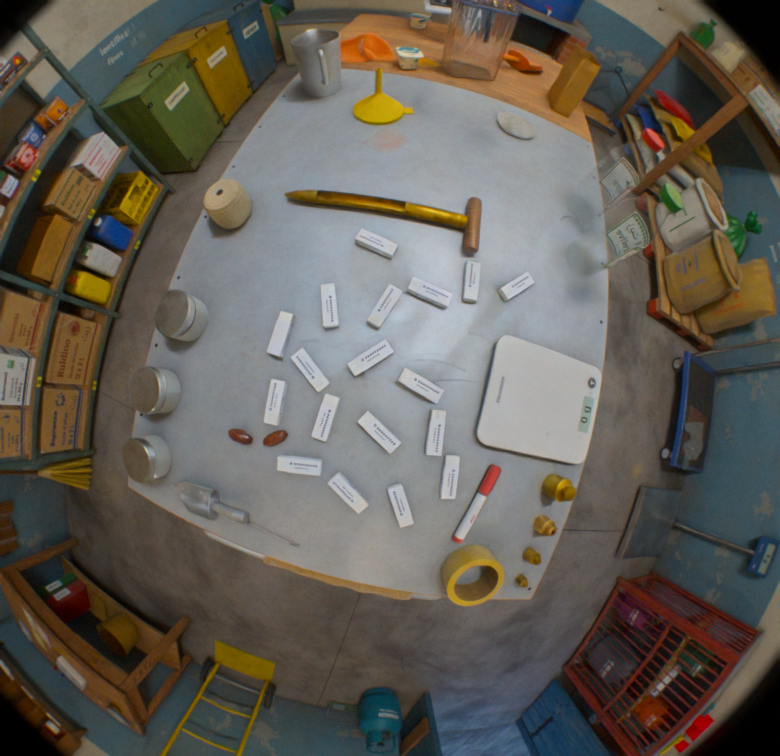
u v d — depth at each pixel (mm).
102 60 452
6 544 541
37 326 718
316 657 1132
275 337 410
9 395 592
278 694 1087
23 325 633
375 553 400
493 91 480
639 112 1097
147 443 363
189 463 407
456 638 1151
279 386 405
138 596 1132
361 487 408
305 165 451
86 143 649
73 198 692
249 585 1171
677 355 1291
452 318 429
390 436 401
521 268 437
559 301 434
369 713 885
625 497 1218
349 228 439
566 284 437
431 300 422
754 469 643
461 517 405
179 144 1085
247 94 1345
